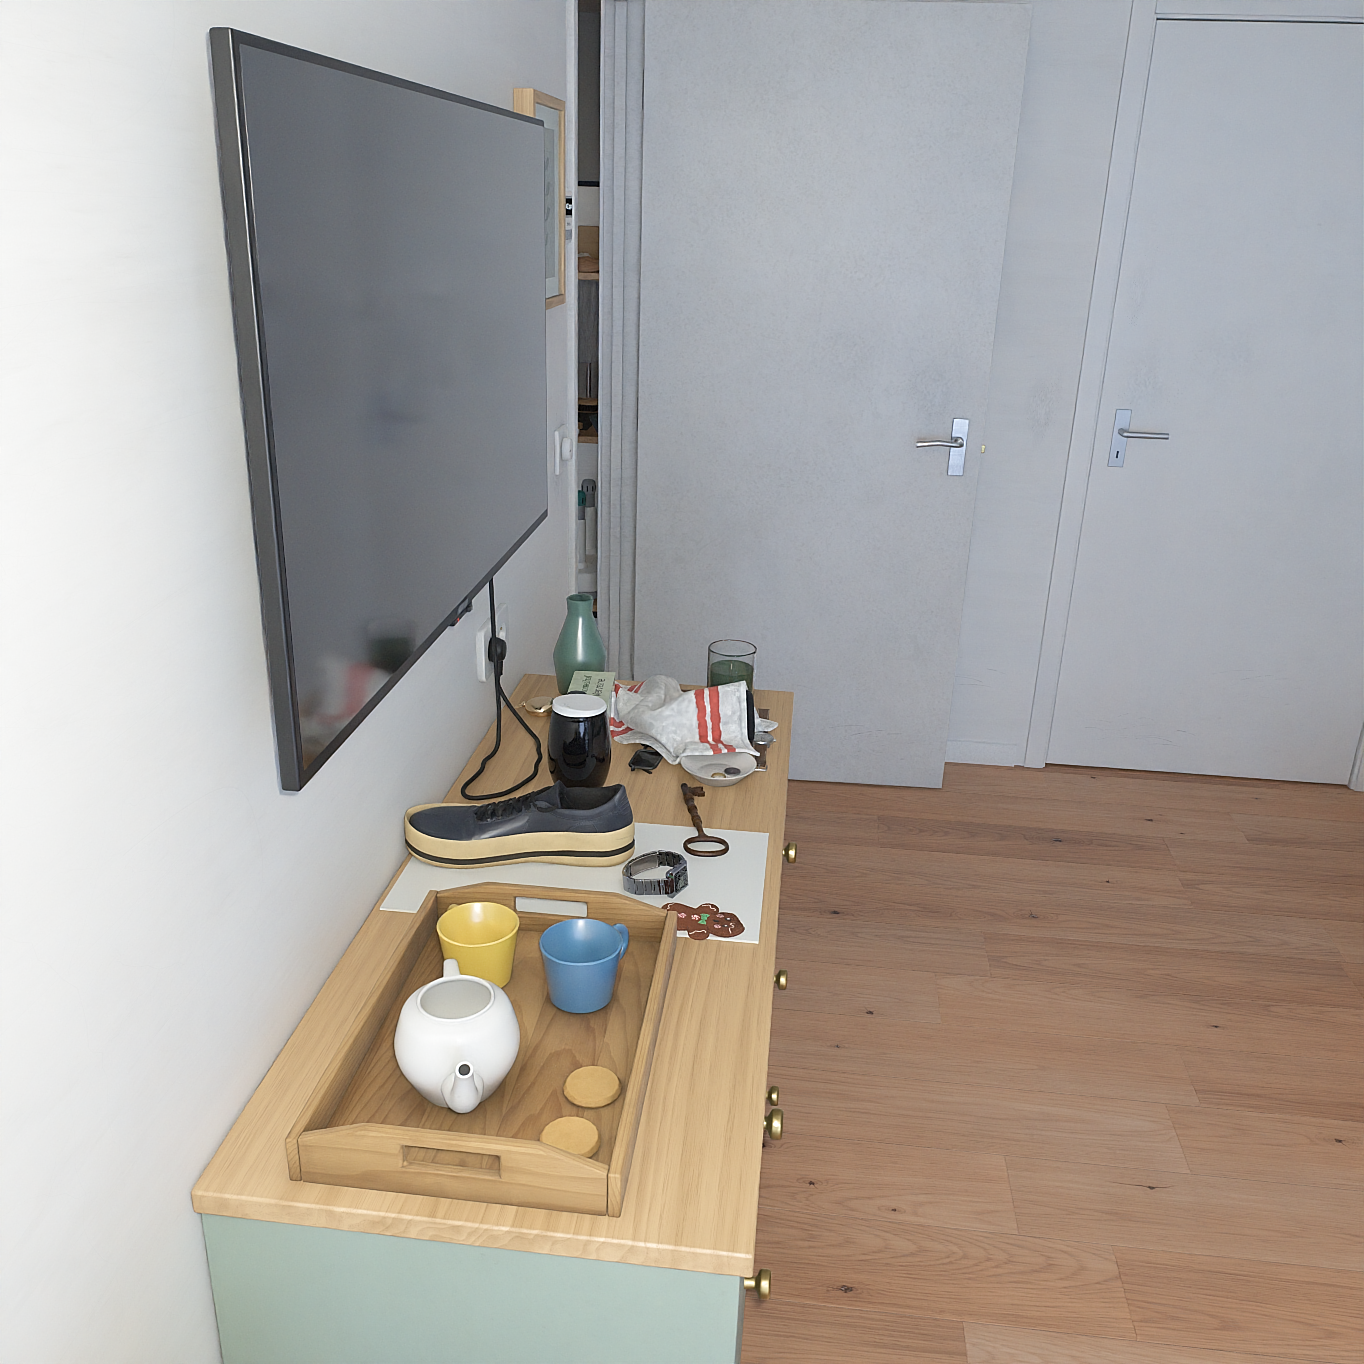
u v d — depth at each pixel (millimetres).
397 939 1365
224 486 1001
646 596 3473
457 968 1164
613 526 3444
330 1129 1011
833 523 3354
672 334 3209
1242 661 3610
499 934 1303
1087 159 3175
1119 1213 2103
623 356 3286
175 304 905
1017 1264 1995
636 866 1500
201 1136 1038
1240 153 3139
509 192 1538
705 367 3233
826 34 2930
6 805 748
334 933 1319
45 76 737
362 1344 1065
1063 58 3100
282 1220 1012
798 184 3054
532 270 1688
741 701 1831
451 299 1328
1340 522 3436
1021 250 3272
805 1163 2194
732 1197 1024
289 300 923
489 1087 1091
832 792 3586
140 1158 938
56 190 755
